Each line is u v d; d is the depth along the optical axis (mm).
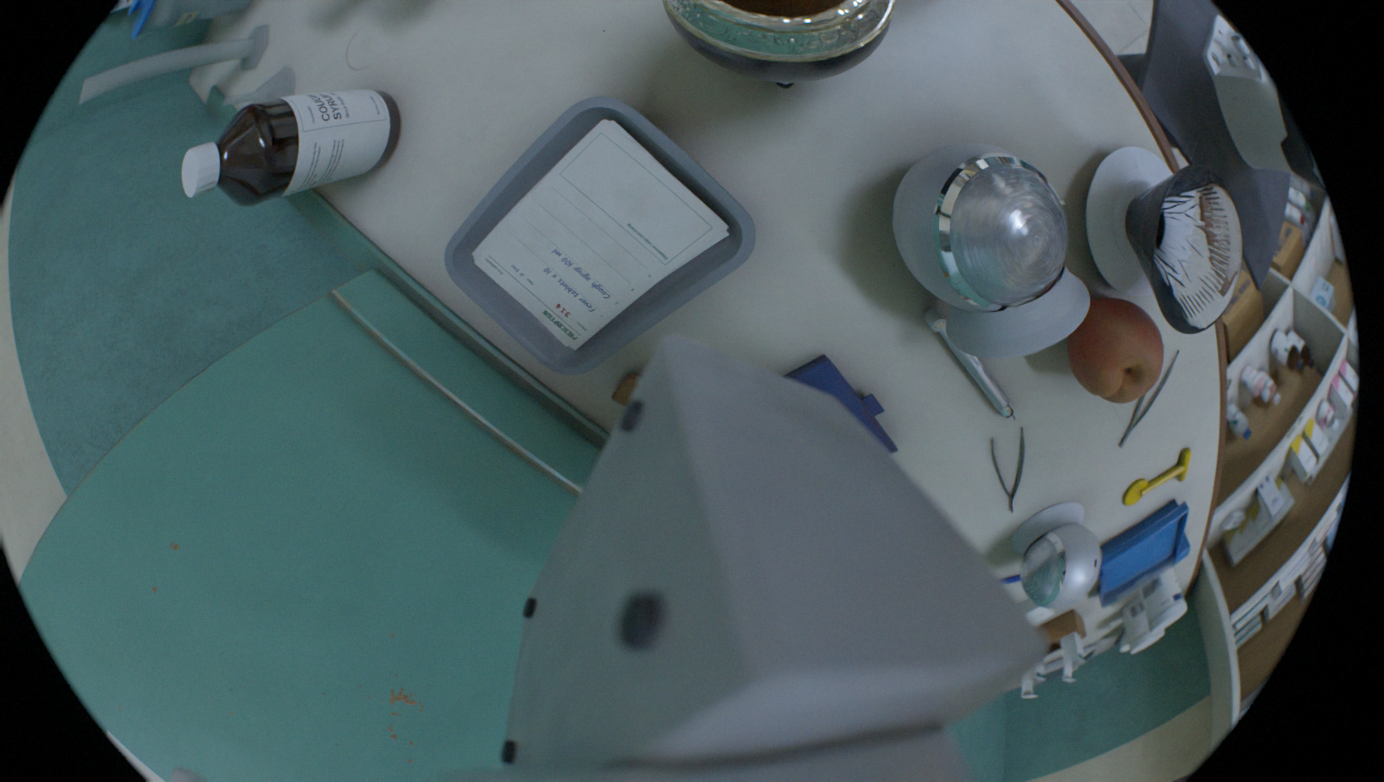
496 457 307
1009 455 313
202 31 166
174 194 209
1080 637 409
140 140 164
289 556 166
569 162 257
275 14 185
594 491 81
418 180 290
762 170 245
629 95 232
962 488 343
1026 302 173
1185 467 244
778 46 114
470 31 213
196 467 147
